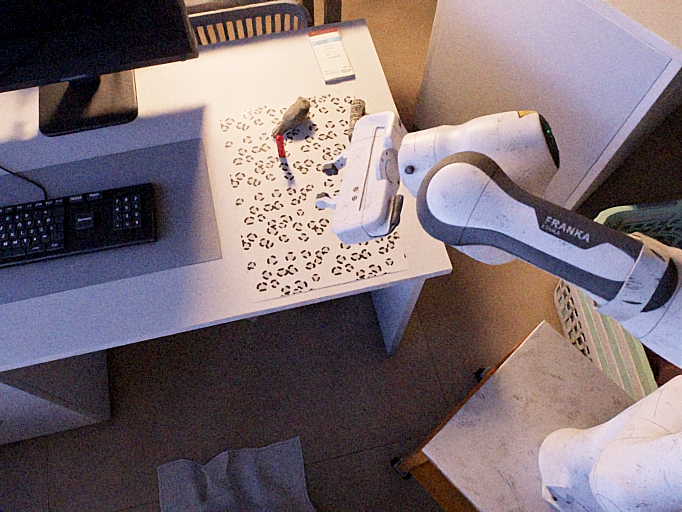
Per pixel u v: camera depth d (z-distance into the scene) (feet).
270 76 4.291
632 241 1.631
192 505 5.200
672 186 6.770
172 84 4.248
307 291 3.548
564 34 4.216
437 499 4.657
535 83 4.749
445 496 4.614
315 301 3.570
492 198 1.792
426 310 6.061
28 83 3.857
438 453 3.694
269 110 4.148
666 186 6.768
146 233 3.650
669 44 3.652
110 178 3.880
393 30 7.805
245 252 3.654
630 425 2.681
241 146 4.008
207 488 5.197
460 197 1.820
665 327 1.637
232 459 5.380
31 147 3.991
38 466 5.341
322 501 5.245
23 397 4.046
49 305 3.488
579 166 4.984
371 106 4.178
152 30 3.713
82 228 3.656
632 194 6.714
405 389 5.698
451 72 5.472
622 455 2.547
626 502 2.460
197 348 5.854
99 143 4.011
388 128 2.496
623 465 2.512
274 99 4.197
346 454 5.426
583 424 3.781
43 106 4.100
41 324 3.435
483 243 1.825
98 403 5.283
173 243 3.673
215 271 3.599
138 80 4.262
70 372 4.790
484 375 5.470
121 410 5.576
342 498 5.258
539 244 1.726
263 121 4.104
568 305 5.738
